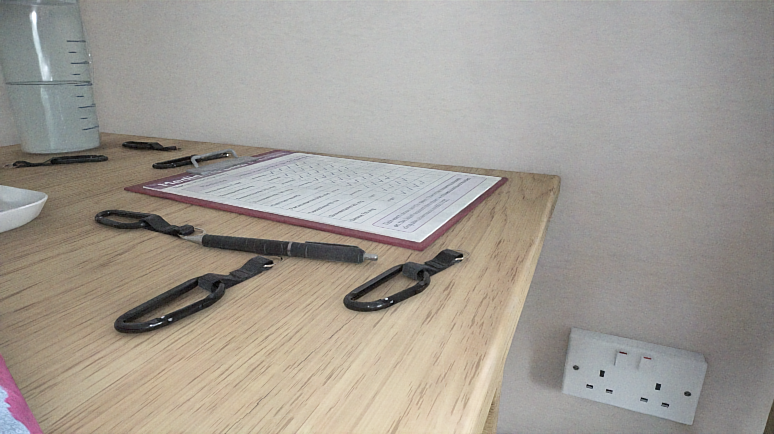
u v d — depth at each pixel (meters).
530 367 0.655
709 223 0.520
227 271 0.302
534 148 0.570
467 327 0.241
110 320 0.246
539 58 0.539
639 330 0.583
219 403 0.188
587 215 0.568
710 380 0.567
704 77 0.484
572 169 0.560
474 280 0.291
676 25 0.481
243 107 0.718
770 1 0.447
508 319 0.252
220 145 0.708
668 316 0.565
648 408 0.581
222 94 0.727
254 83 0.698
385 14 0.593
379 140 0.646
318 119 0.674
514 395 0.678
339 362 0.214
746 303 0.528
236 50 0.694
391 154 0.645
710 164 0.504
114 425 0.177
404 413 0.184
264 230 0.371
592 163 0.549
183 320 0.246
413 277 0.288
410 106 0.615
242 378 0.203
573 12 0.513
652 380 0.569
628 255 0.563
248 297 0.270
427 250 0.335
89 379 0.202
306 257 0.319
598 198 0.558
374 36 0.607
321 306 0.261
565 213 0.577
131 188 0.472
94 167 0.570
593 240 0.574
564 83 0.536
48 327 0.239
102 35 0.788
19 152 0.651
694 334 0.559
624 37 0.501
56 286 0.281
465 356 0.218
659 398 0.572
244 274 0.292
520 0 0.530
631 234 0.555
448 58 0.579
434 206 0.417
